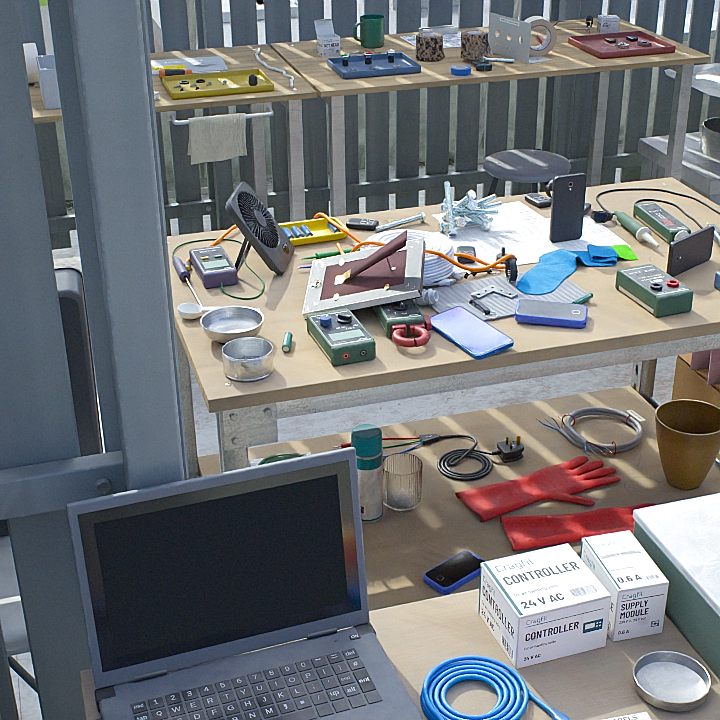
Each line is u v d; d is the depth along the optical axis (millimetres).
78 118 1195
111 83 1099
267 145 5206
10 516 1338
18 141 1187
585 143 4735
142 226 1169
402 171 4559
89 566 1271
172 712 1281
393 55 3768
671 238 2364
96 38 1077
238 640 1354
